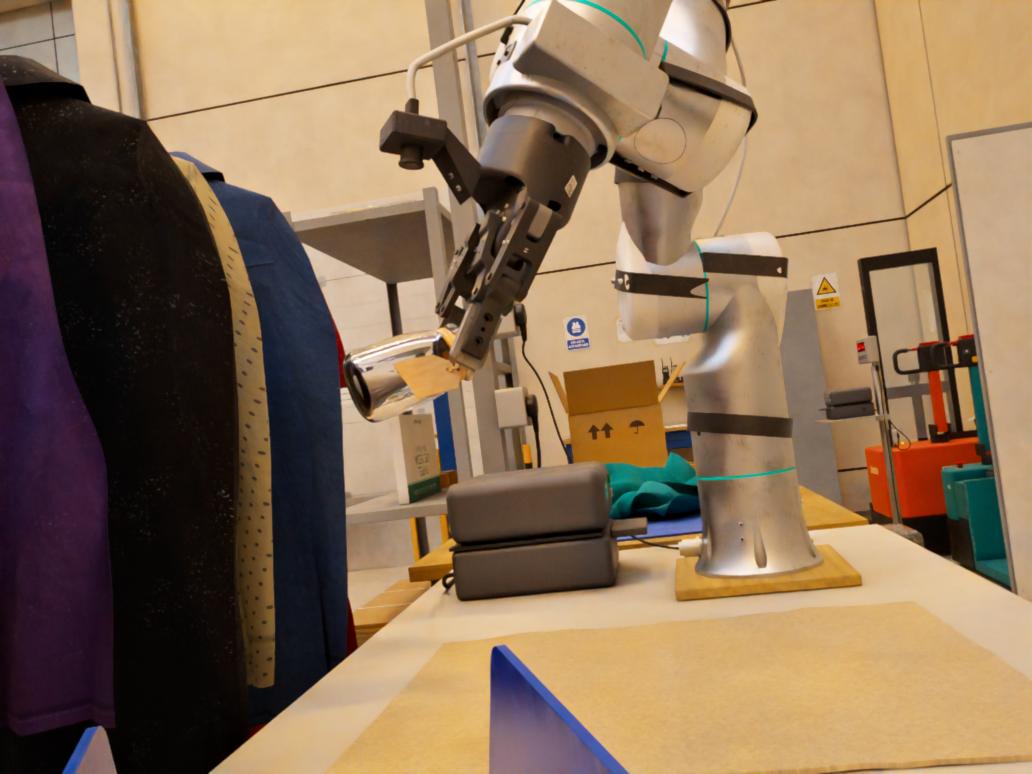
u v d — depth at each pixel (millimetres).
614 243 7376
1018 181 3428
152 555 793
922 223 6639
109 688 641
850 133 7097
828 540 1280
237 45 7933
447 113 1494
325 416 1084
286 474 1100
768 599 963
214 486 783
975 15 5233
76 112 805
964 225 3460
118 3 8123
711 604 974
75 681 666
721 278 1046
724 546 1049
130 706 782
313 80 7815
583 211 7421
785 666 702
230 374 786
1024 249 3421
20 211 670
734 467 1041
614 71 546
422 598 1230
